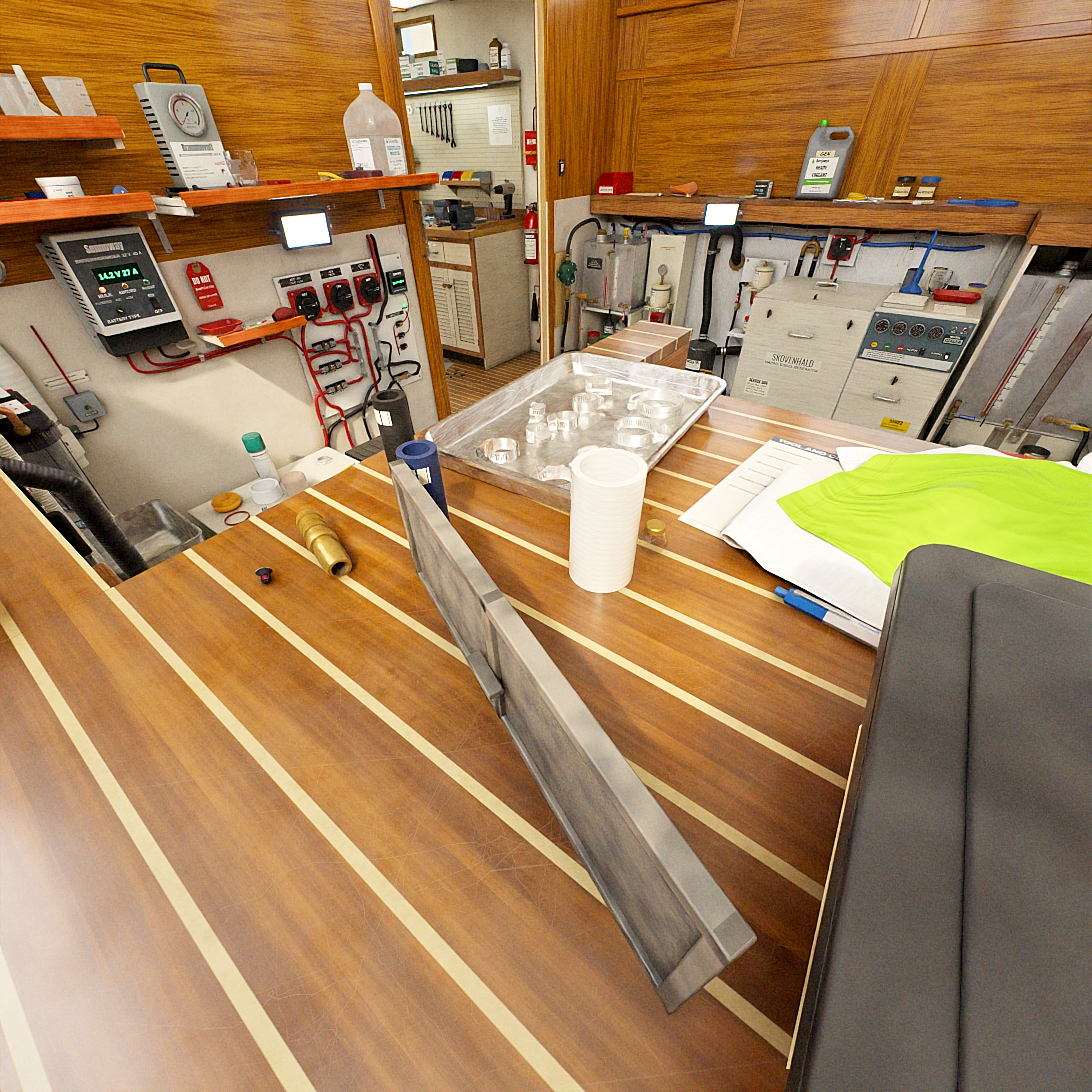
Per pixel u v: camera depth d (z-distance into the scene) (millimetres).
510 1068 169
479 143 3346
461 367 3772
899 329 2049
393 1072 169
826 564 342
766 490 398
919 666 178
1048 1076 98
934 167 2165
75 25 1162
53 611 344
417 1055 172
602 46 2525
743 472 462
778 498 386
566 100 2469
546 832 226
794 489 397
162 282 1404
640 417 524
